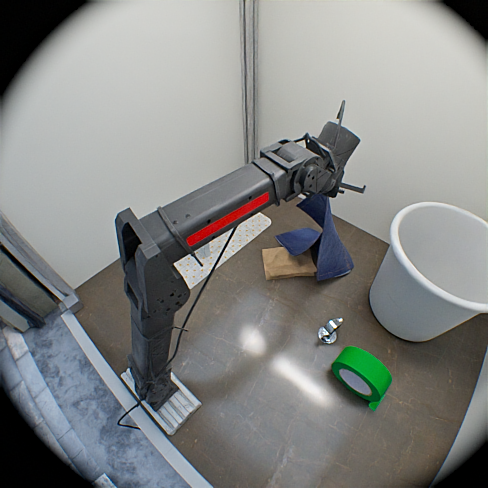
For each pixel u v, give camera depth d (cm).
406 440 51.2
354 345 66.0
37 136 48.0
